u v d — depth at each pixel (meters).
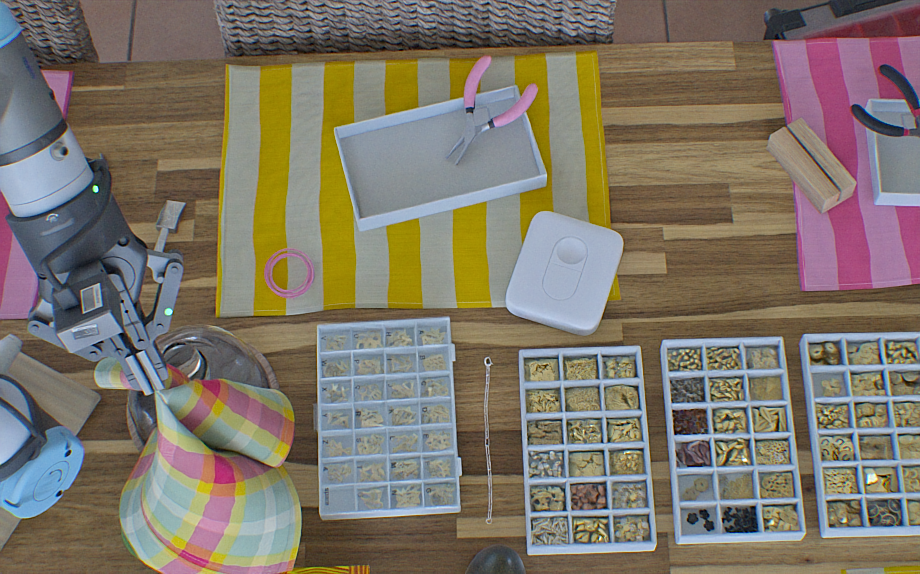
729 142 1.577
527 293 1.475
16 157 0.945
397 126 1.593
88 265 0.997
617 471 1.411
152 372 1.055
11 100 0.929
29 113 0.938
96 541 1.399
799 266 1.505
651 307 1.492
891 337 1.449
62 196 0.964
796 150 1.533
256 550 1.210
